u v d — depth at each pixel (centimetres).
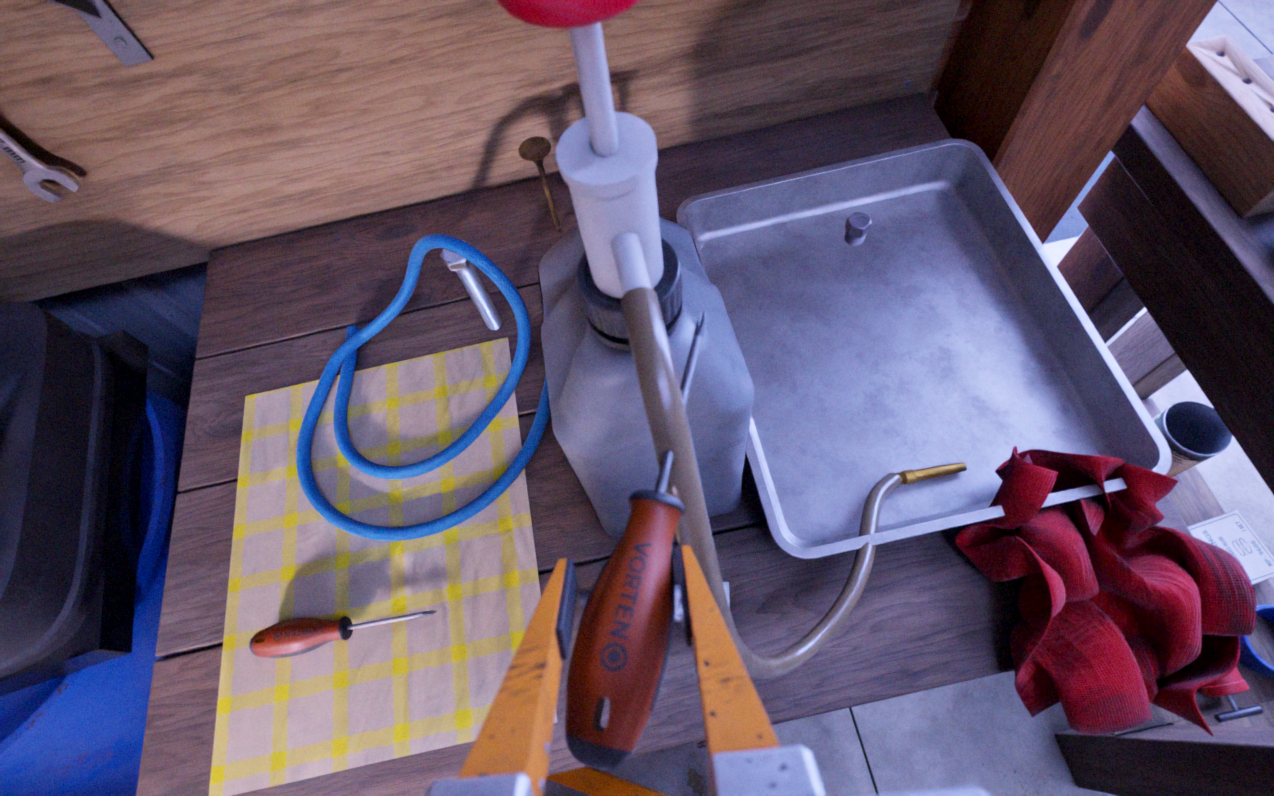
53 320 57.7
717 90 65.8
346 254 68.2
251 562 53.9
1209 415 106.5
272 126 59.6
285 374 62.1
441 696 47.8
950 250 60.8
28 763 55.2
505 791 11.5
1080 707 41.3
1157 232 66.5
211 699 49.4
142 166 60.5
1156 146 64.1
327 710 48.2
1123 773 98.3
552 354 37.5
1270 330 56.3
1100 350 50.2
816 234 63.1
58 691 53.3
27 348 54.8
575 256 43.7
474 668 48.5
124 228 66.2
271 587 52.8
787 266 61.8
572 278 43.3
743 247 63.3
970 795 9.6
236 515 56.0
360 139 62.6
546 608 16.9
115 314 84.0
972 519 45.4
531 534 52.6
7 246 65.3
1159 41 56.0
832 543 45.6
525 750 12.6
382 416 58.9
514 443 56.4
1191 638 41.3
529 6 14.6
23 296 71.4
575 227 44.4
